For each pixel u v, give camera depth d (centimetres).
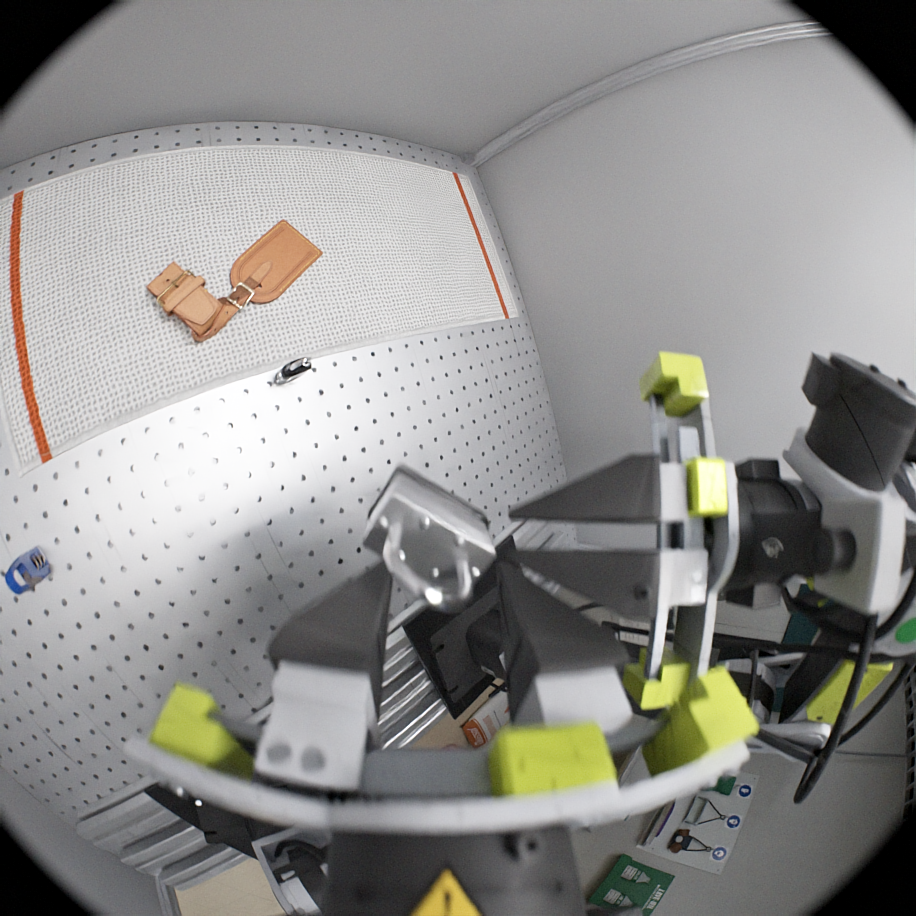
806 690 12.2
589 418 58.3
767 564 9.6
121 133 12.9
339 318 34.3
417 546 12.0
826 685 9.8
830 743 5.2
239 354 27.4
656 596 10.7
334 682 6.6
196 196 21.5
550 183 42.9
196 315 22.5
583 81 26.8
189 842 14.6
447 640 38.3
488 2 12.8
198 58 10.2
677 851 67.5
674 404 13.6
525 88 29.0
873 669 7.0
